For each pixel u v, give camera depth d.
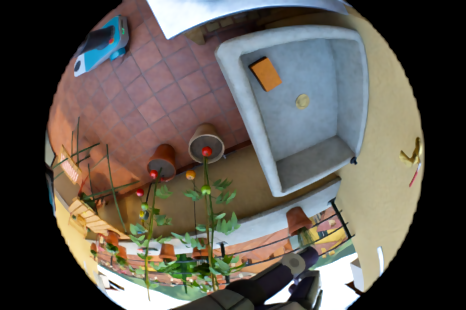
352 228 0.674
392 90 0.189
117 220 1.270
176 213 1.084
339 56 0.330
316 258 0.072
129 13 0.440
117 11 0.324
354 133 0.453
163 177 1.223
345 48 0.276
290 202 0.798
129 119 1.042
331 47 0.338
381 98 0.261
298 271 0.060
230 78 0.266
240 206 0.945
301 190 0.857
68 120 0.773
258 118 0.324
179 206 1.127
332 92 0.462
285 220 0.914
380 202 0.379
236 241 1.025
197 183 1.241
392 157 0.282
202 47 0.830
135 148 1.229
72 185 1.182
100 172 1.307
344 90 0.409
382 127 0.307
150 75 0.873
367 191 0.486
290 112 0.500
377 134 0.347
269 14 0.576
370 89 0.298
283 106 0.481
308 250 0.078
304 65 0.391
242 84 0.271
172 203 1.177
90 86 0.720
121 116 1.004
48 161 0.567
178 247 0.999
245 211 0.906
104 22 0.327
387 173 0.324
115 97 0.887
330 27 0.189
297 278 0.075
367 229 0.486
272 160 0.417
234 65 0.244
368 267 0.371
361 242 0.541
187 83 0.980
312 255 0.073
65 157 0.600
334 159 0.523
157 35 0.688
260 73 0.374
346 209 0.745
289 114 0.504
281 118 0.510
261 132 0.348
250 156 1.236
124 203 1.444
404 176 0.214
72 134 0.857
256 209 0.888
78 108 0.775
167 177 1.227
